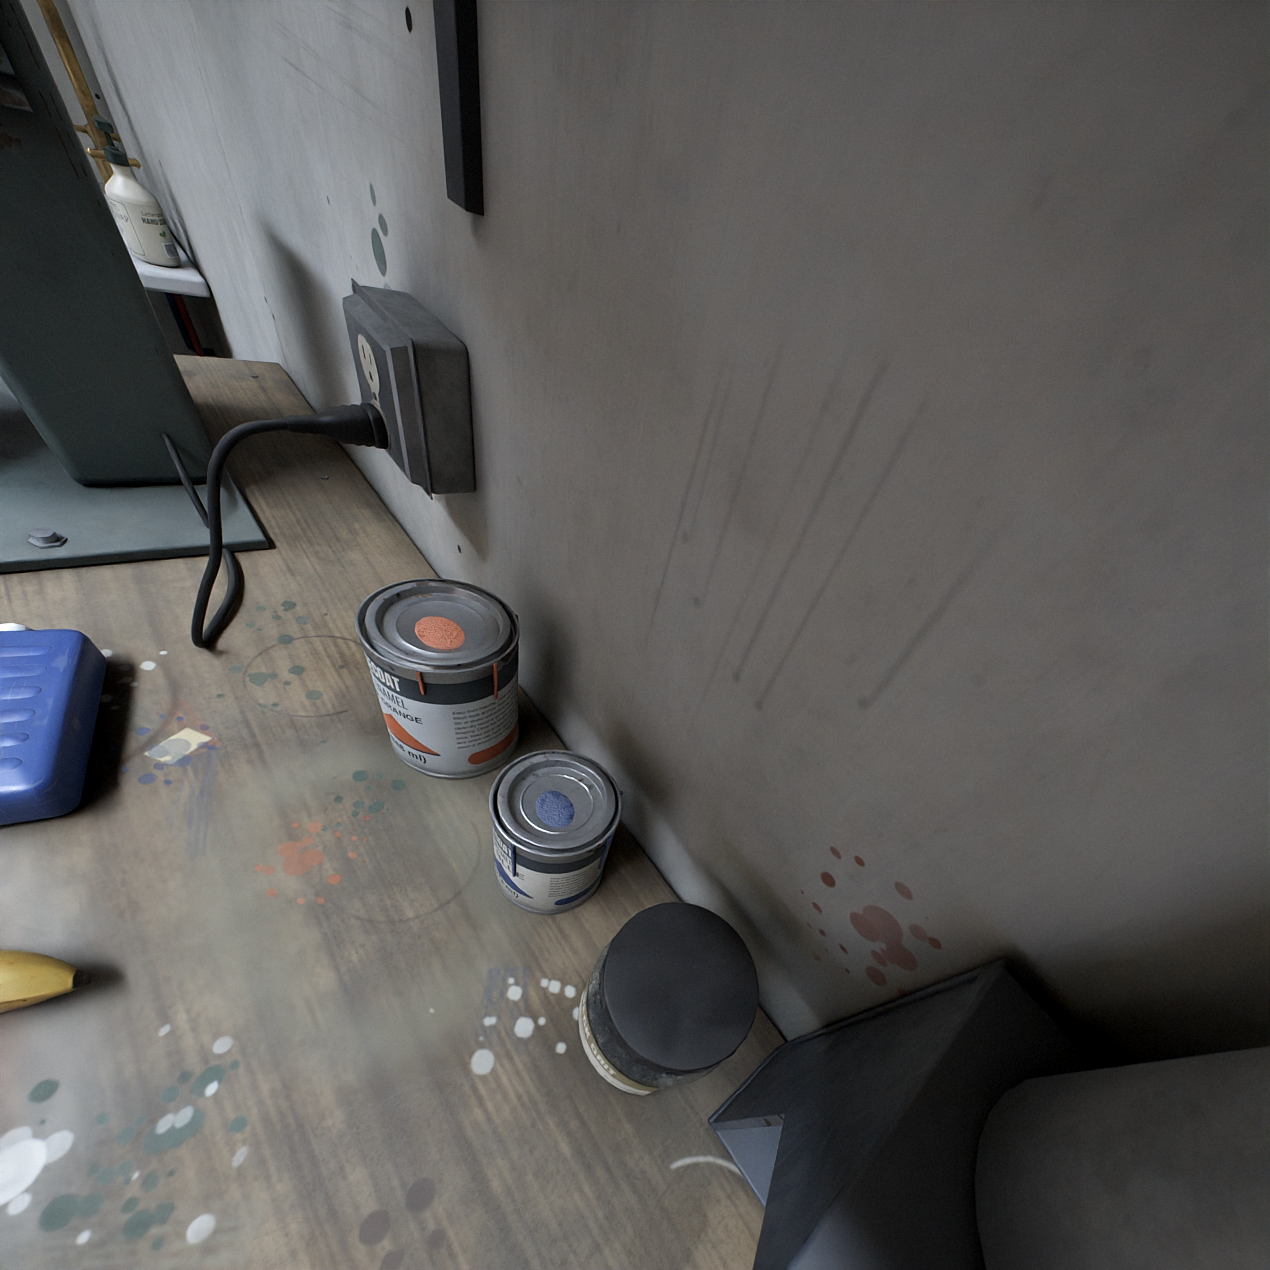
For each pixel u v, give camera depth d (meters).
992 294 0.134
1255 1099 0.098
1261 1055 0.109
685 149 0.181
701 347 0.207
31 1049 0.260
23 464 0.484
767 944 0.344
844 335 0.165
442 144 0.283
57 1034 0.266
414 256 0.353
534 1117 0.301
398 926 0.343
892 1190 0.137
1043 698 0.161
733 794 0.308
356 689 0.449
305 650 0.459
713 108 0.169
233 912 0.321
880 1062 0.200
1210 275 0.107
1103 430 0.128
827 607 0.209
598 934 0.377
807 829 0.270
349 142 0.361
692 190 0.185
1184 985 0.162
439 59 0.244
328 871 0.351
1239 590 0.121
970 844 0.200
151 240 0.916
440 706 0.352
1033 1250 0.120
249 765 0.381
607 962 0.259
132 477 0.499
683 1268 0.279
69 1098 0.253
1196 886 0.150
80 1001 0.276
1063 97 0.113
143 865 0.323
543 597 0.401
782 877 0.302
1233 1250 0.088
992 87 0.121
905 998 0.242
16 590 0.415
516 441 0.343
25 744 0.315
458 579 0.536
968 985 0.204
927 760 0.201
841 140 0.146
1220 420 0.114
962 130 0.127
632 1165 0.300
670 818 0.381
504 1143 0.290
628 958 0.264
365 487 0.636
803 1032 0.352
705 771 0.322
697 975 0.268
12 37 0.323
